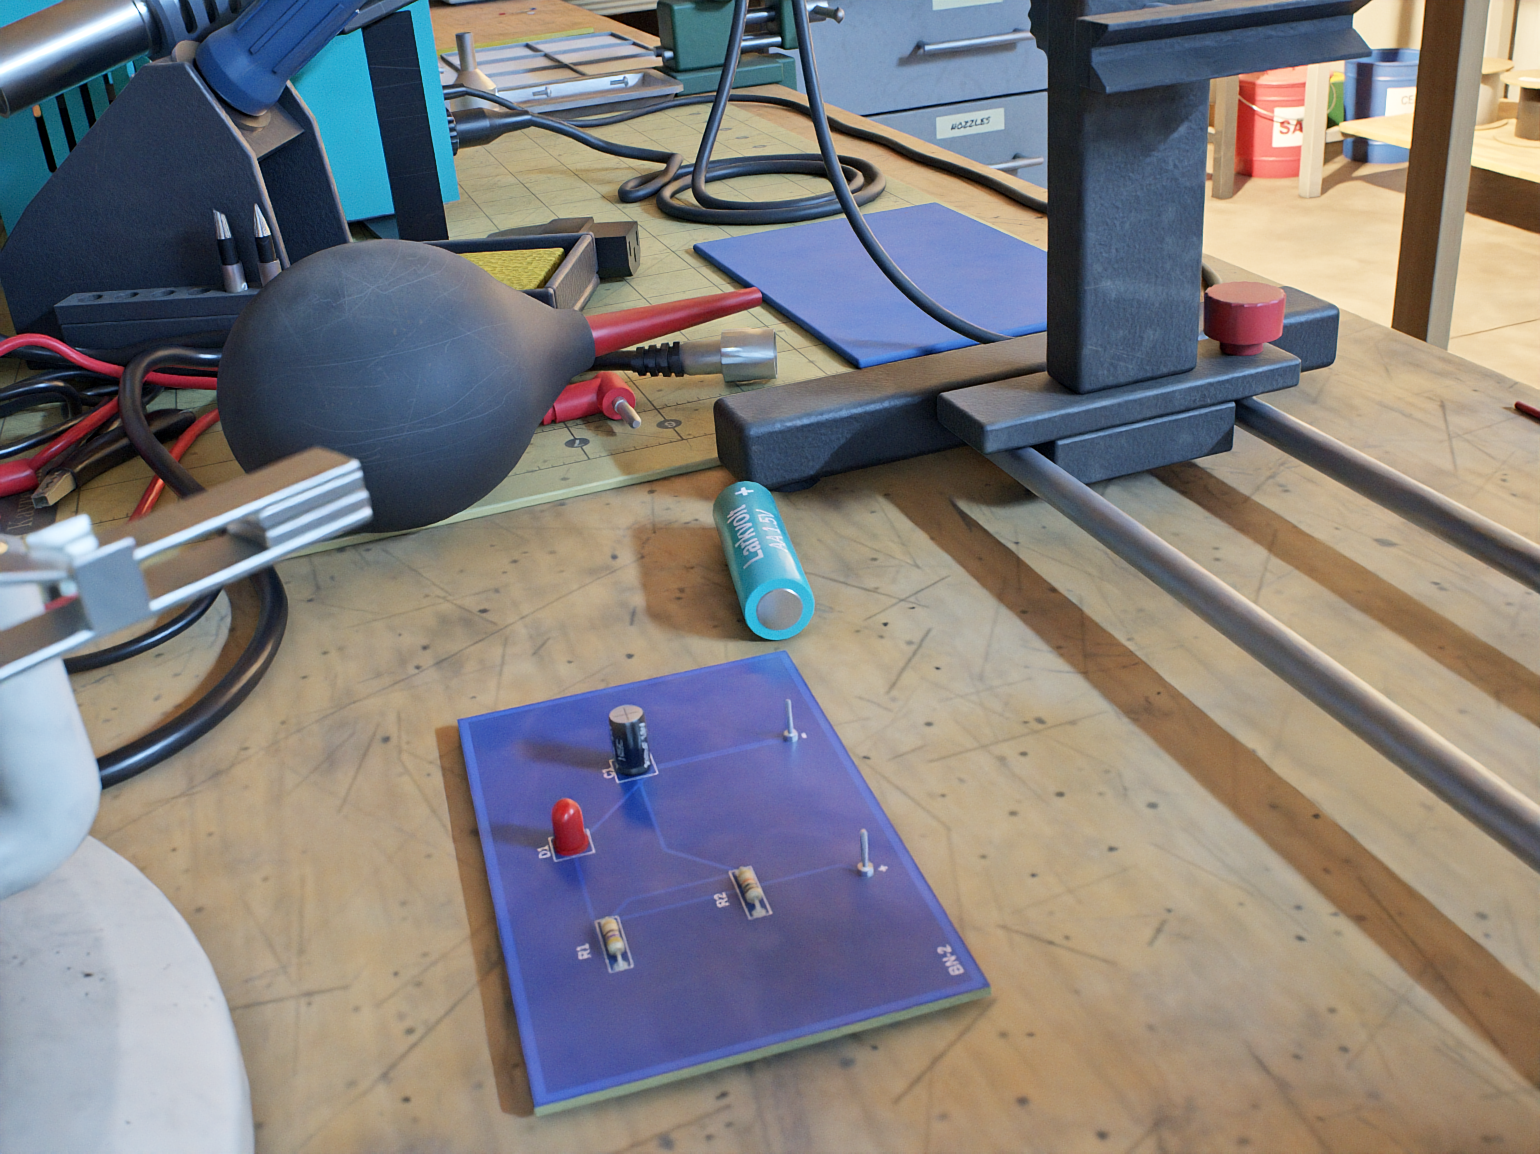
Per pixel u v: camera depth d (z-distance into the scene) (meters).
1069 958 0.218
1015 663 0.291
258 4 0.442
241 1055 0.202
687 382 0.434
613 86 0.879
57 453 0.397
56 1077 0.177
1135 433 0.344
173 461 0.378
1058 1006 0.209
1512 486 0.342
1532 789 0.244
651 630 0.313
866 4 1.503
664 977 0.216
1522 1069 0.192
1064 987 0.213
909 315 0.464
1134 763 0.259
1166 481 0.358
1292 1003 0.206
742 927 0.225
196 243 0.457
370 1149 0.195
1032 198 0.585
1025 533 0.339
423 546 0.357
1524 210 3.590
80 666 0.310
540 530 0.360
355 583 0.342
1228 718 0.269
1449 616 0.294
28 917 0.204
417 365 0.325
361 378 0.321
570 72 0.954
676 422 0.407
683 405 0.418
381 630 0.321
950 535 0.341
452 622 0.322
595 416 0.416
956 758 0.264
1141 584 0.314
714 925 0.225
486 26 1.227
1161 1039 0.202
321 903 0.241
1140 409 0.342
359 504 0.130
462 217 0.633
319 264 0.333
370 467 0.328
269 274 0.450
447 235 0.567
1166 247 0.331
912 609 0.312
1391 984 0.208
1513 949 0.212
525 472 0.385
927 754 0.266
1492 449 0.361
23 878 0.175
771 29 0.892
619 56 0.984
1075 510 0.315
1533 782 0.245
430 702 0.294
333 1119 0.200
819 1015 0.207
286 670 0.309
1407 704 0.268
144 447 0.384
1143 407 0.342
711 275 0.528
